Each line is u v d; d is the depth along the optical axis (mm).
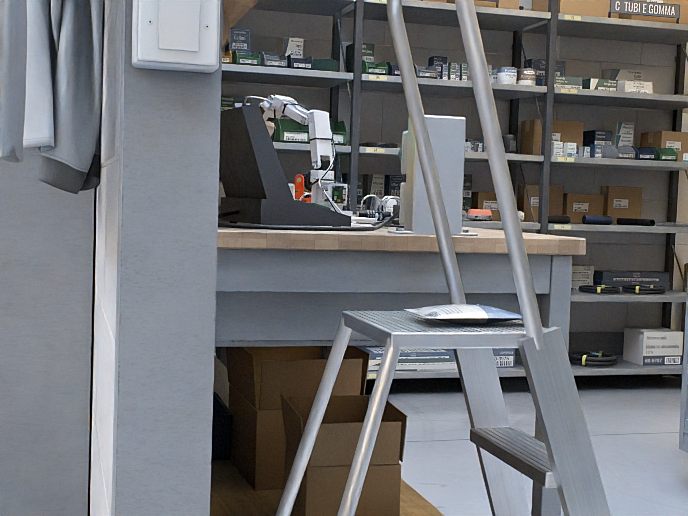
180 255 1159
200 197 1161
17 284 2094
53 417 2133
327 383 1544
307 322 1674
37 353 2115
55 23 1835
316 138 2411
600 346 5631
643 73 5588
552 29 4926
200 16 1102
